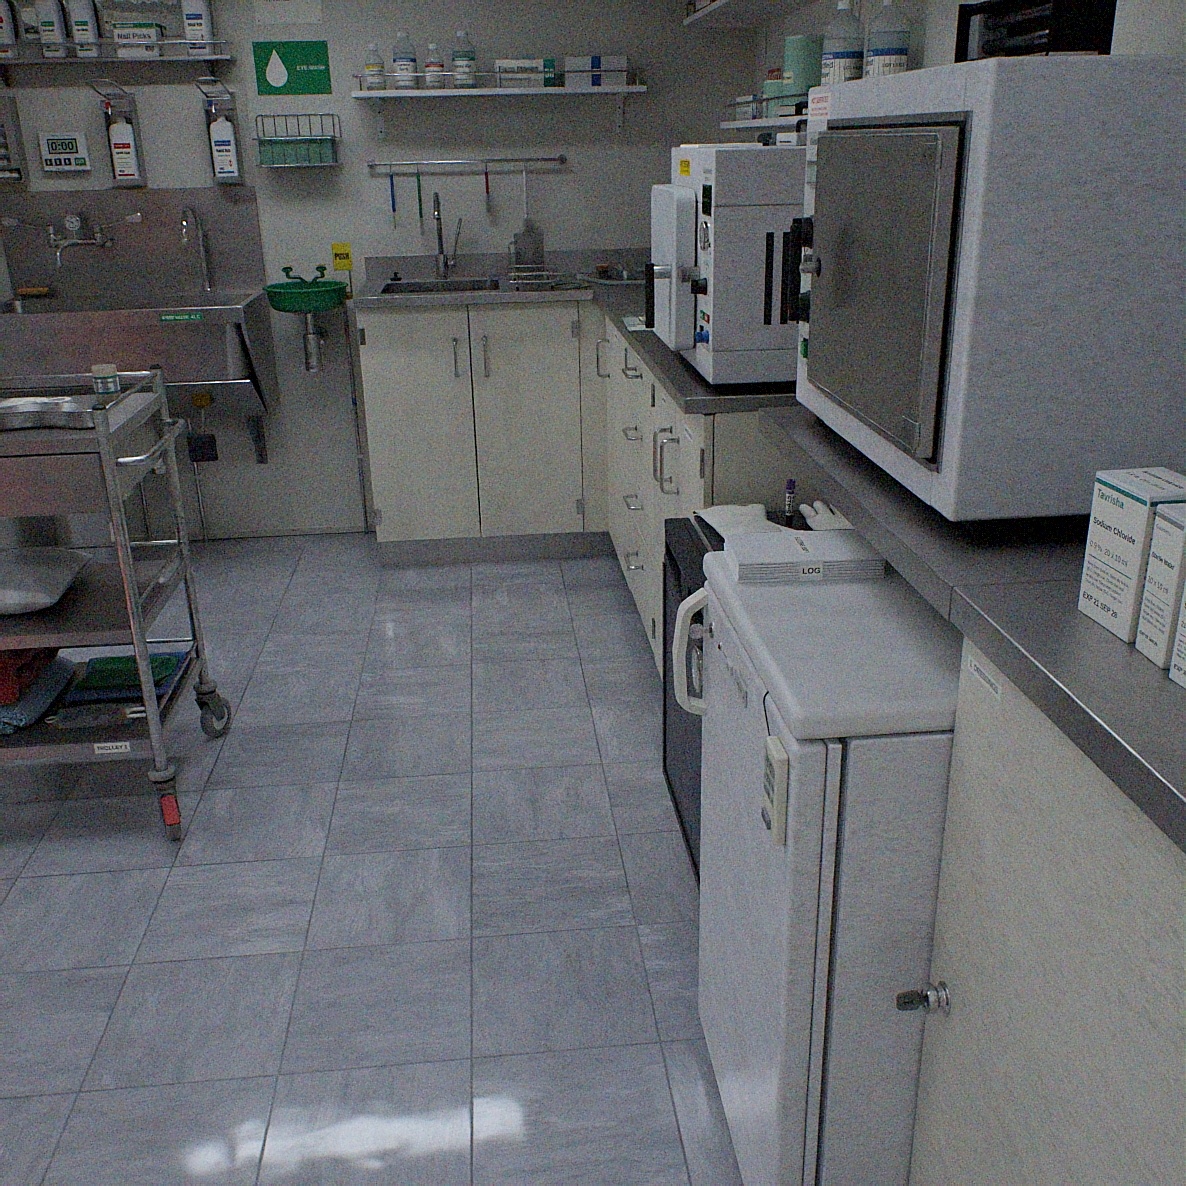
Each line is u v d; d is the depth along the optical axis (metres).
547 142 3.991
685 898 2.240
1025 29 1.431
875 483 1.443
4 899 2.286
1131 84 1.085
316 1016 1.959
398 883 2.307
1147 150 1.107
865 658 1.261
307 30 3.801
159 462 4.090
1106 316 1.161
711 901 1.694
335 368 4.192
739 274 2.074
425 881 2.311
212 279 4.032
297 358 4.167
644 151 4.031
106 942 2.154
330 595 3.796
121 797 2.637
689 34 3.913
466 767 2.730
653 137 4.018
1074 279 1.145
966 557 1.185
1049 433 1.199
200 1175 1.660
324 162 3.869
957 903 1.181
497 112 3.943
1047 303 1.151
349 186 3.981
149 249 3.979
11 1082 1.835
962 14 1.487
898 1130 1.359
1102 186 1.115
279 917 2.213
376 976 2.050
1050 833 0.970
